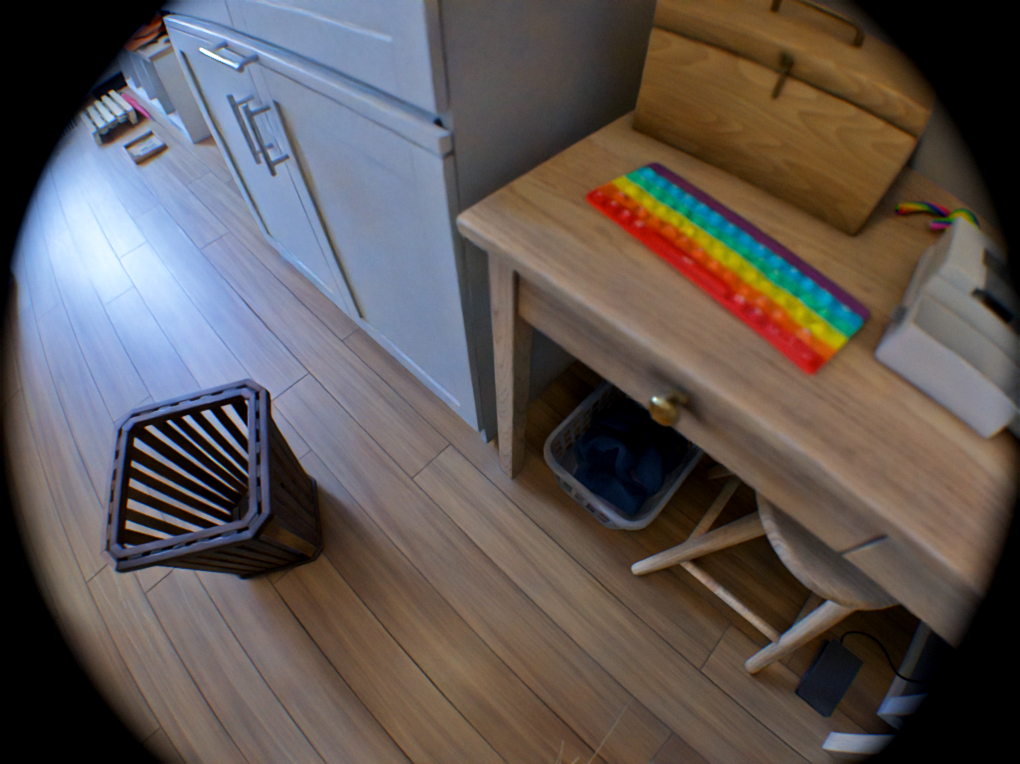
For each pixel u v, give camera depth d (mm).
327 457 1111
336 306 1371
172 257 1500
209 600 925
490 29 404
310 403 1191
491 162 527
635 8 531
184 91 1734
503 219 461
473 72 424
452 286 645
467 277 638
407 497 1060
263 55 593
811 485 383
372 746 794
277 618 913
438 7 352
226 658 865
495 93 463
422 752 791
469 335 737
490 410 1010
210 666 854
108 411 1171
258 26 547
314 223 919
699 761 779
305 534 889
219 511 951
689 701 838
